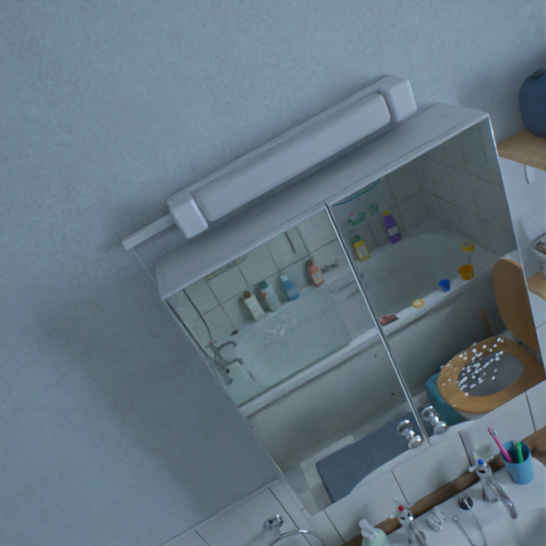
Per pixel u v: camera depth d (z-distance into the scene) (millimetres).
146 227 868
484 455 1381
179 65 795
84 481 1078
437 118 874
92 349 957
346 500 1309
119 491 1114
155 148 837
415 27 867
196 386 1053
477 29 897
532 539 1308
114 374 991
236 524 1239
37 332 915
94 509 1116
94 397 1000
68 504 1092
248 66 823
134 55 773
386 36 860
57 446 1024
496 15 895
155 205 876
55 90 765
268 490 1220
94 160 820
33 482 1045
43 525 1097
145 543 1198
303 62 842
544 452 1390
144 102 804
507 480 1343
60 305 905
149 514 1164
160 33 770
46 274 876
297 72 847
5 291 869
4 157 784
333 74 863
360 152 904
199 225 833
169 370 1020
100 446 1052
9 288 869
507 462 1275
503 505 1297
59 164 809
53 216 839
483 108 963
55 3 721
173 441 1096
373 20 844
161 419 1064
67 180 822
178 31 776
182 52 789
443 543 1287
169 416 1066
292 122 879
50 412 988
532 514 1273
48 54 744
